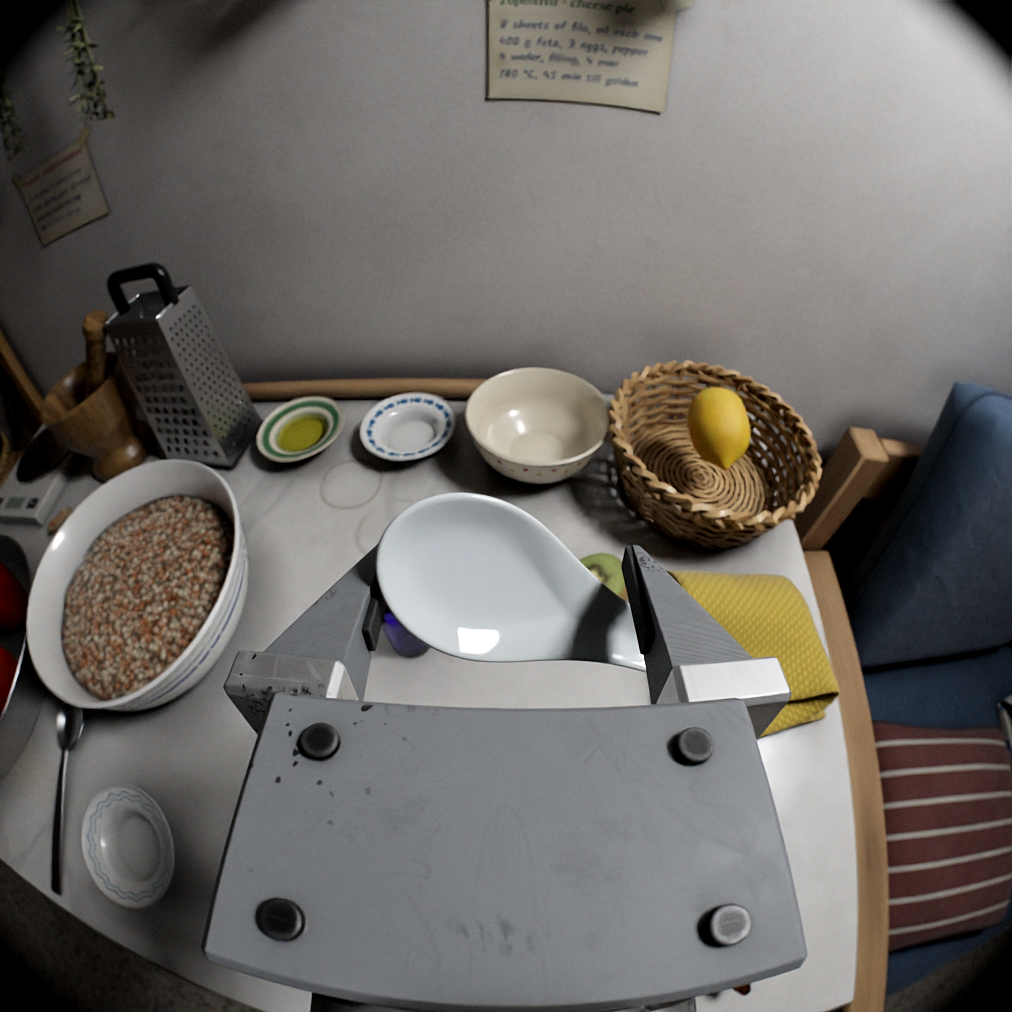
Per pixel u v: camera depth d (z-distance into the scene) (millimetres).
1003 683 634
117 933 198
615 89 298
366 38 265
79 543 353
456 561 128
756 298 446
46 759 279
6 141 217
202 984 190
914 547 497
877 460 509
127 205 364
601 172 364
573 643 135
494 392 494
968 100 197
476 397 473
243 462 504
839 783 288
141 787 284
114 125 284
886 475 548
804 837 266
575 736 68
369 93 308
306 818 55
